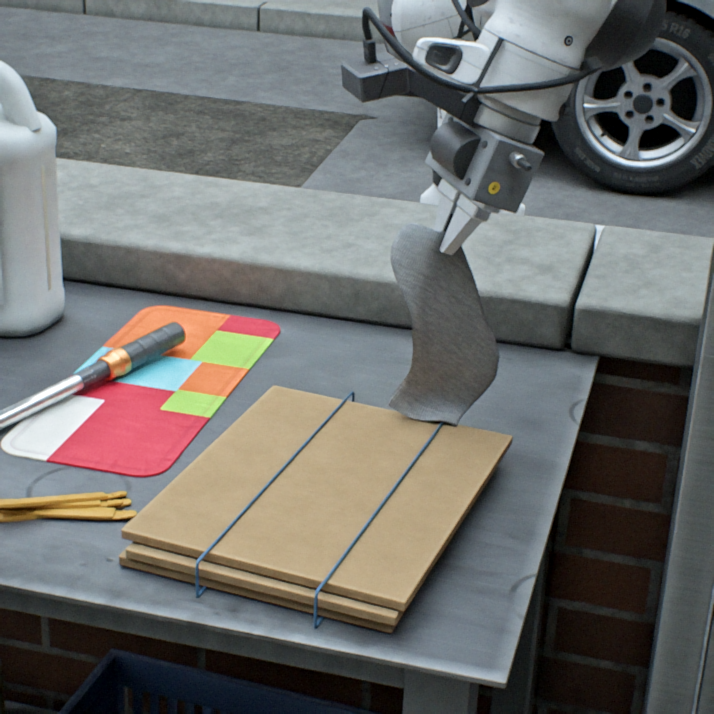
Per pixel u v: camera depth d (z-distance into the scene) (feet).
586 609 5.564
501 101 3.816
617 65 4.174
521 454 4.374
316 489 3.936
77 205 5.716
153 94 18.973
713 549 3.070
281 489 3.929
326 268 5.200
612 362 5.122
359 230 5.574
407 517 3.819
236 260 5.271
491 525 3.990
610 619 5.554
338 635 3.497
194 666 6.206
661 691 3.248
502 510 4.066
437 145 3.962
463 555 3.845
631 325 4.960
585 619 5.584
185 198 5.845
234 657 6.127
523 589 3.708
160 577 3.696
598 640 5.607
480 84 3.802
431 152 4.010
